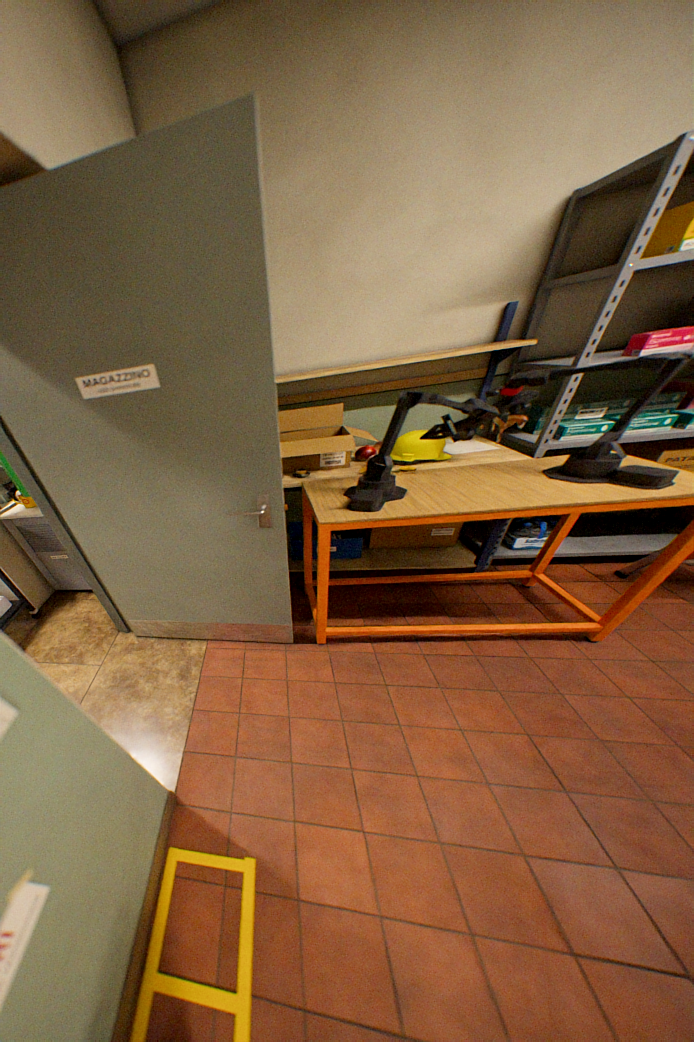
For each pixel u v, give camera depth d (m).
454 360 1.687
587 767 1.111
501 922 0.858
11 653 0.560
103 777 0.794
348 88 1.189
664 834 0.950
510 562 2.064
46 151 0.753
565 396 1.372
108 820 0.801
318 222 1.426
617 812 1.005
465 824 1.034
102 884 0.760
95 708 1.606
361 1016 0.771
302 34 1.130
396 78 1.162
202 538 1.357
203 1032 0.785
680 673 1.329
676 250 1.099
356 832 1.058
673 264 1.190
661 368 0.935
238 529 1.292
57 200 0.739
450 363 1.698
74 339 0.928
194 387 0.960
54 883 0.617
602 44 1.066
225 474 1.137
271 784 1.211
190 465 1.137
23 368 1.009
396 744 1.263
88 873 0.715
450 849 0.991
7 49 0.654
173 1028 0.796
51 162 0.768
